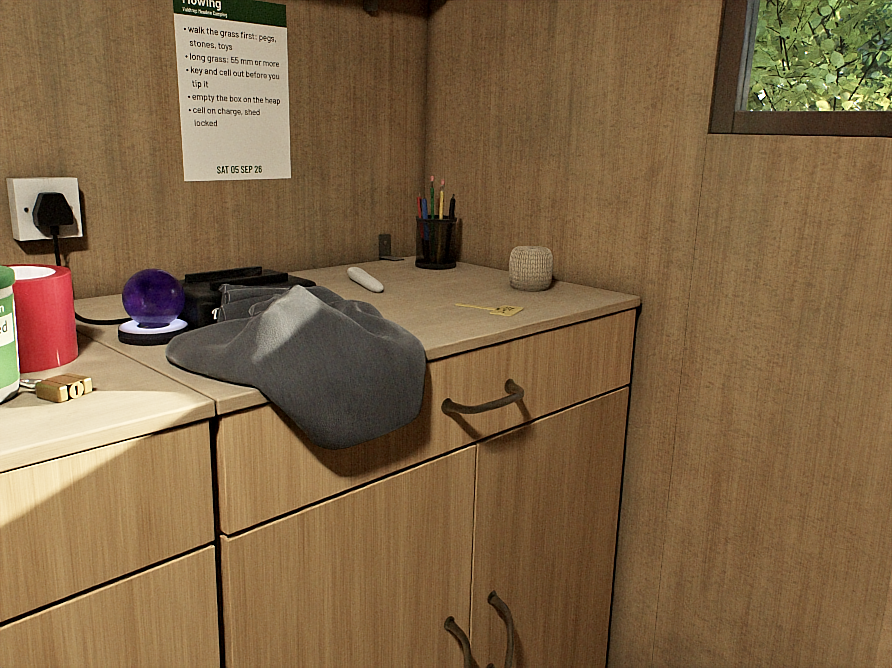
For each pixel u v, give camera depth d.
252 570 0.877
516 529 1.225
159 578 0.796
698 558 1.374
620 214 1.374
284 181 1.458
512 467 1.186
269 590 0.900
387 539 1.022
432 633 1.127
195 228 1.352
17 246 1.163
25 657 0.717
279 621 0.920
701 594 1.382
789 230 1.175
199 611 0.838
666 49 1.266
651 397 1.388
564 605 1.374
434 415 1.039
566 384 1.245
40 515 0.700
